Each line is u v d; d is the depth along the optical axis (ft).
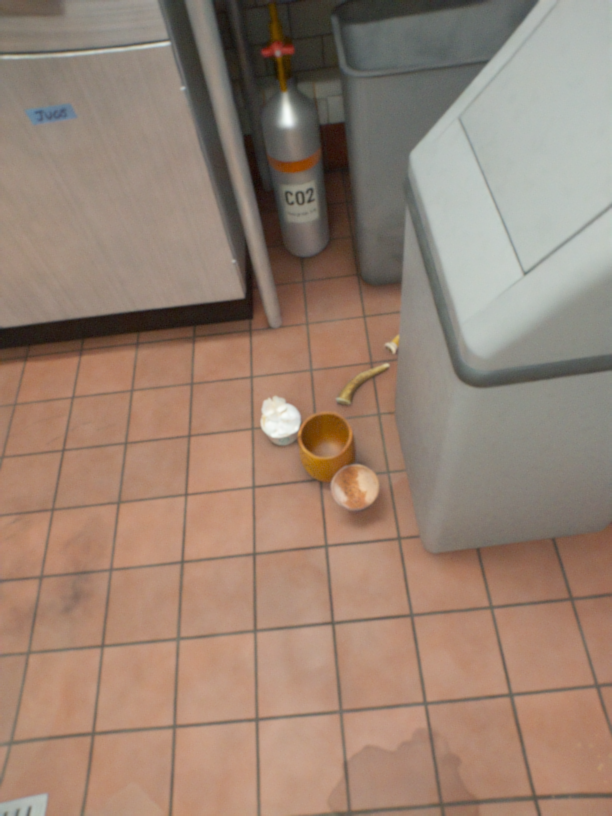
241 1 4.276
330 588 3.587
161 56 2.778
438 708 3.190
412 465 3.524
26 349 4.874
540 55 1.848
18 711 3.377
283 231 4.992
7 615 3.684
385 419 4.192
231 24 4.361
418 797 2.981
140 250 3.808
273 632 3.482
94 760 3.206
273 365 4.549
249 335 4.734
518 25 3.902
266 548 3.761
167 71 2.839
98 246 3.750
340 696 3.267
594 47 1.677
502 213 1.824
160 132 3.111
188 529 3.882
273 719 3.236
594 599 3.413
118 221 3.593
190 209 3.561
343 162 5.687
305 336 4.674
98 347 4.811
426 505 3.173
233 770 3.121
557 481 2.763
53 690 3.420
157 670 3.429
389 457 4.026
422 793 2.988
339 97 5.114
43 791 3.158
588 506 3.131
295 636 3.458
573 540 3.608
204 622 3.551
